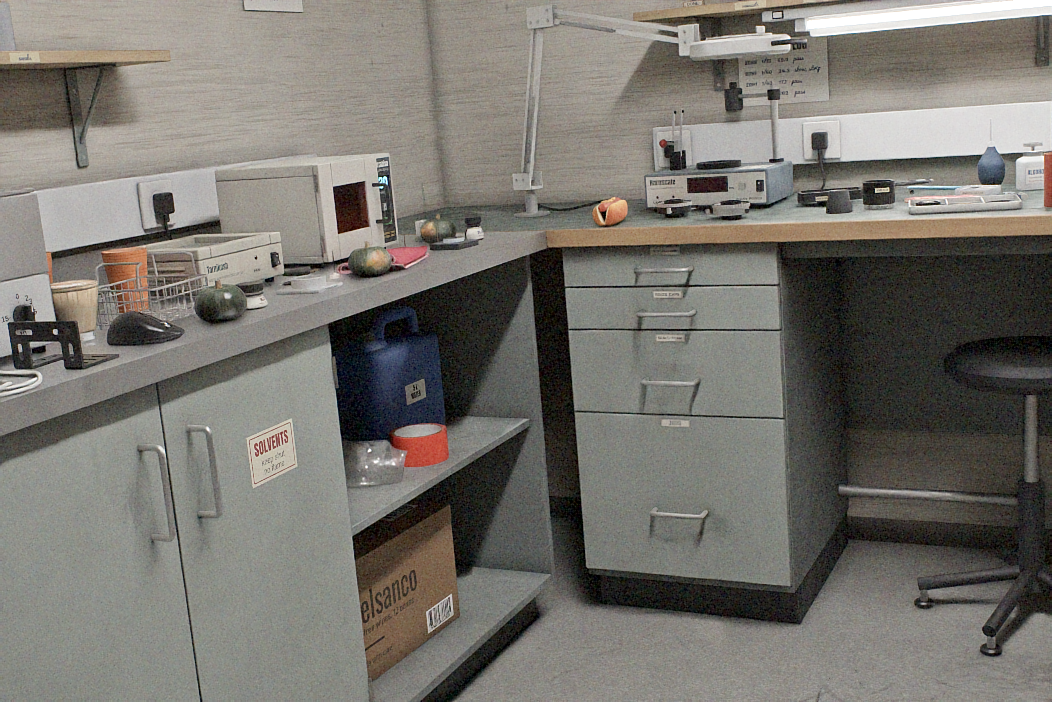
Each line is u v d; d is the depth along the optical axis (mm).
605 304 2678
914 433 3062
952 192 2769
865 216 2462
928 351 2948
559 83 3258
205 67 2583
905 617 2710
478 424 2748
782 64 3007
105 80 2335
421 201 3360
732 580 2688
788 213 2624
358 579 2320
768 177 2737
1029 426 2585
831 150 2949
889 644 2590
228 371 1787
